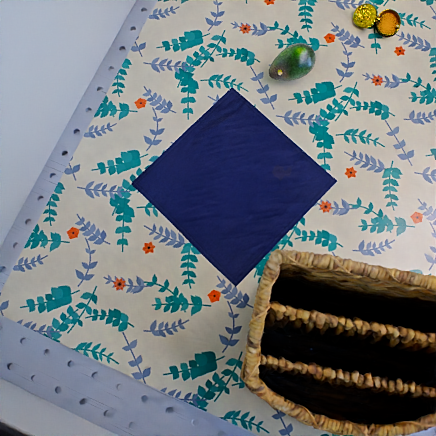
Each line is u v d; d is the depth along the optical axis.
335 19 1.503
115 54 1.480
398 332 1.106
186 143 1.418
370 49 1.481
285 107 1.442
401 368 1.274
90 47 1.386
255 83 1.458
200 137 1.421
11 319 1.316
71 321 1.314
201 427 1.258
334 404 1.252
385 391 1.196
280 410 1.177
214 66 1.470
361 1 1.516
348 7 1.512
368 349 1.263
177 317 1.316
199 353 1.297
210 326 1.311
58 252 1.354
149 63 1.473
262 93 1.451
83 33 1.326
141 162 1.407
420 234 1.362
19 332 1.309
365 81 1.459
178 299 1.326
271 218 1.370
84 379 1.284
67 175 1.400
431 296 1.142
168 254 1.352
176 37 1.491
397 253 1.351
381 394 1.241
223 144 1.417
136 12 1.511
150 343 1.302
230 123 1.430
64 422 0.989
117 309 1.321
